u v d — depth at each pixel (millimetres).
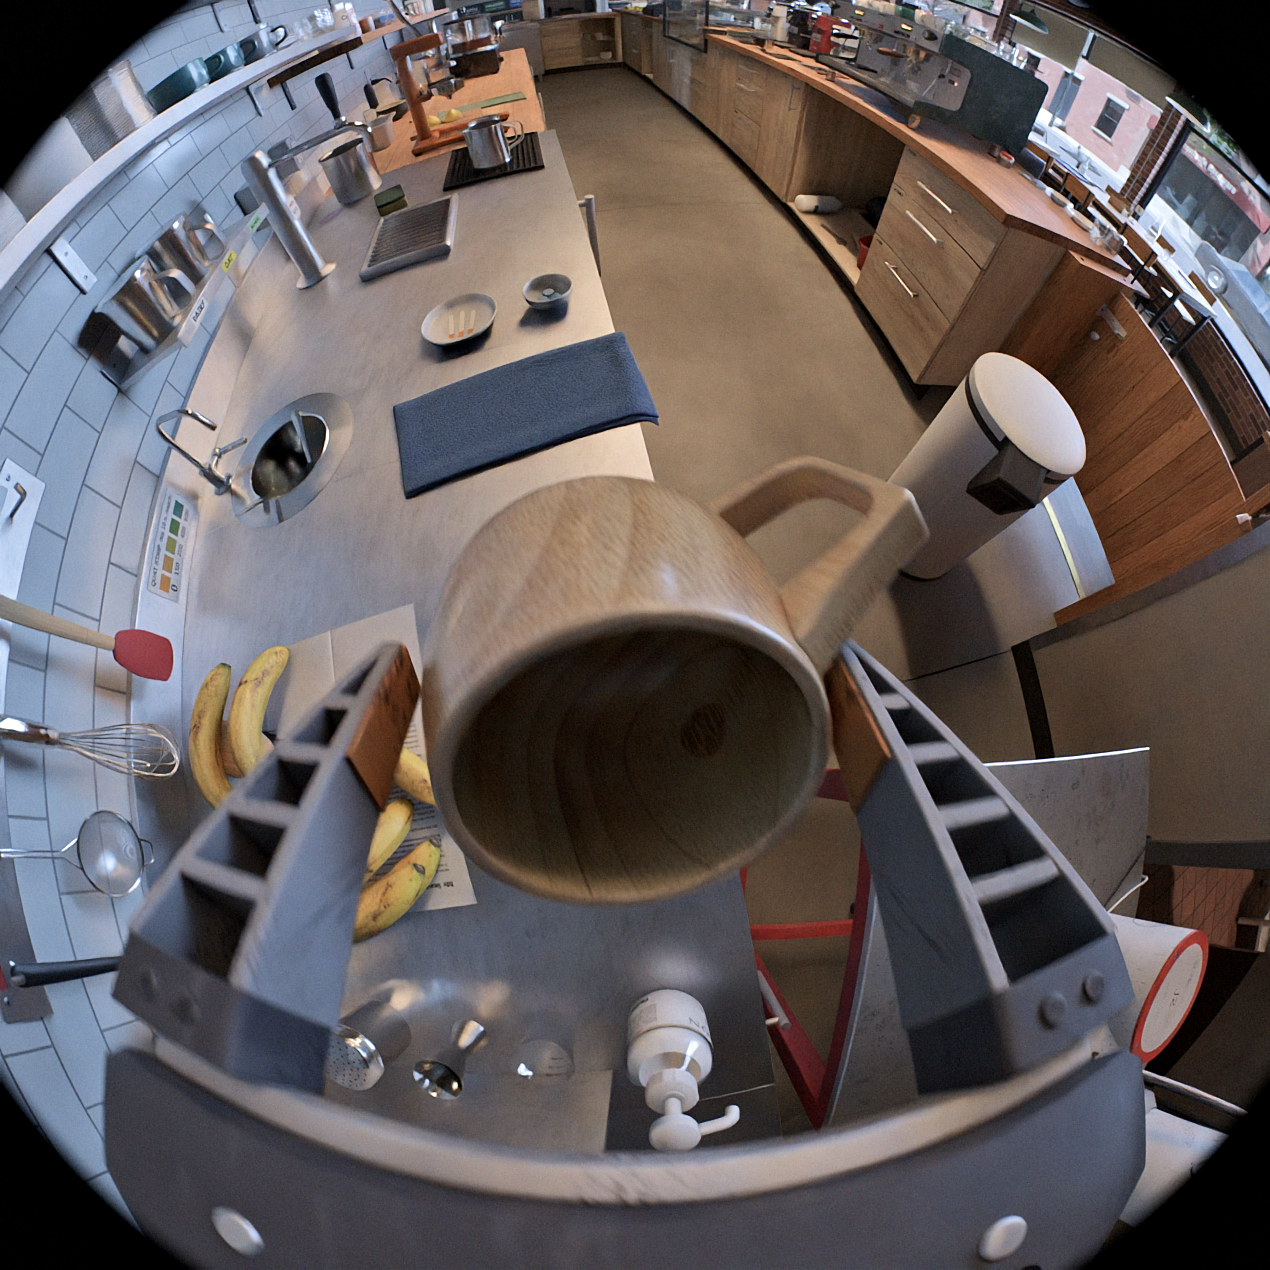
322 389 559
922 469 1099
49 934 150
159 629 426
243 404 568
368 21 409
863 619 1395
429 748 77
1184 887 1039
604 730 160
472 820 91
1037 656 1227
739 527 132
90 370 273
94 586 326
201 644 469
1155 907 1045
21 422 180
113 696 343
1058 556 1438
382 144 832
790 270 1810
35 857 153
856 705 83
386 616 469
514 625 71
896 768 69
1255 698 423
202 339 492
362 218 706
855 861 1222
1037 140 1716
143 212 254
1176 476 859
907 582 1421
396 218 657
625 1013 371
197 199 359
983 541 1122
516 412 522
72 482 280
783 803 99
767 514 130
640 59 2598
